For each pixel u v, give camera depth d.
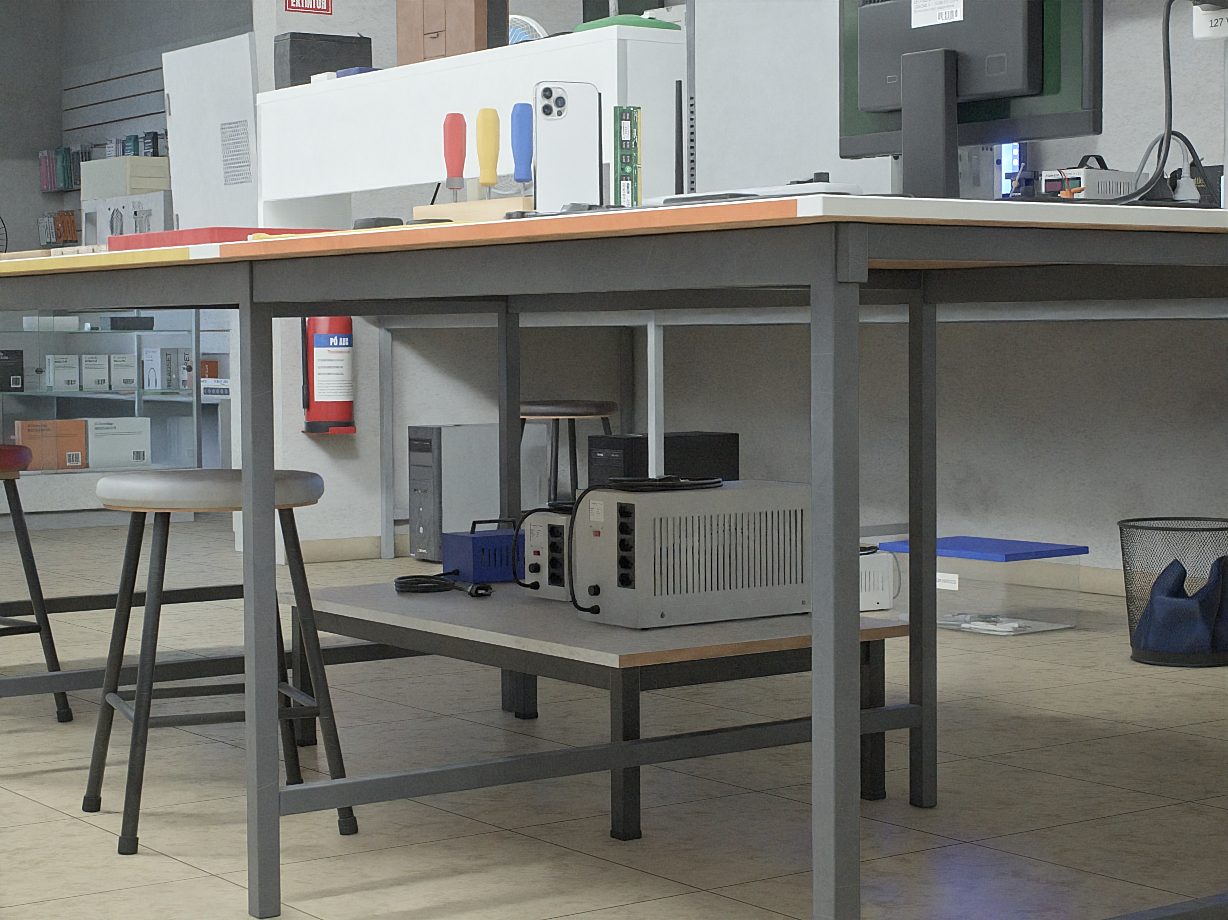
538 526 3.814
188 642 5.316
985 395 6.482
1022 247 2.028
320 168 3.766
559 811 3.401
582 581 3.512
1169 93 2.126
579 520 3.513
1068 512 6.245
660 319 6.077
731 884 2.943
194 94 4.201
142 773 3.159
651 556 3.411
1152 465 6.002
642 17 3.188
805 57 2.833
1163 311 4.705
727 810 3.400
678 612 3.444
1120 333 6.074
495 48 3.335
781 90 2.871
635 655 3.173
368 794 2.863
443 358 7.416
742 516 3.509
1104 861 3.055
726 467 6.487
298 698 3.373
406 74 3.538
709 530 3.472
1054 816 3.341
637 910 2.814
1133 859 3.065
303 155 3.811
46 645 4.217
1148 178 5.906
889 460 6.811
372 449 7.278
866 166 2.750
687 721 4.182
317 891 2.922
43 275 3.264
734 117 2.948
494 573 4.058
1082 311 4.883
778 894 2.889
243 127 4.059
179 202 4.293
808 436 7.102
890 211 1.877
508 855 3.116
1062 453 6.255
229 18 10.148
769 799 3.478
